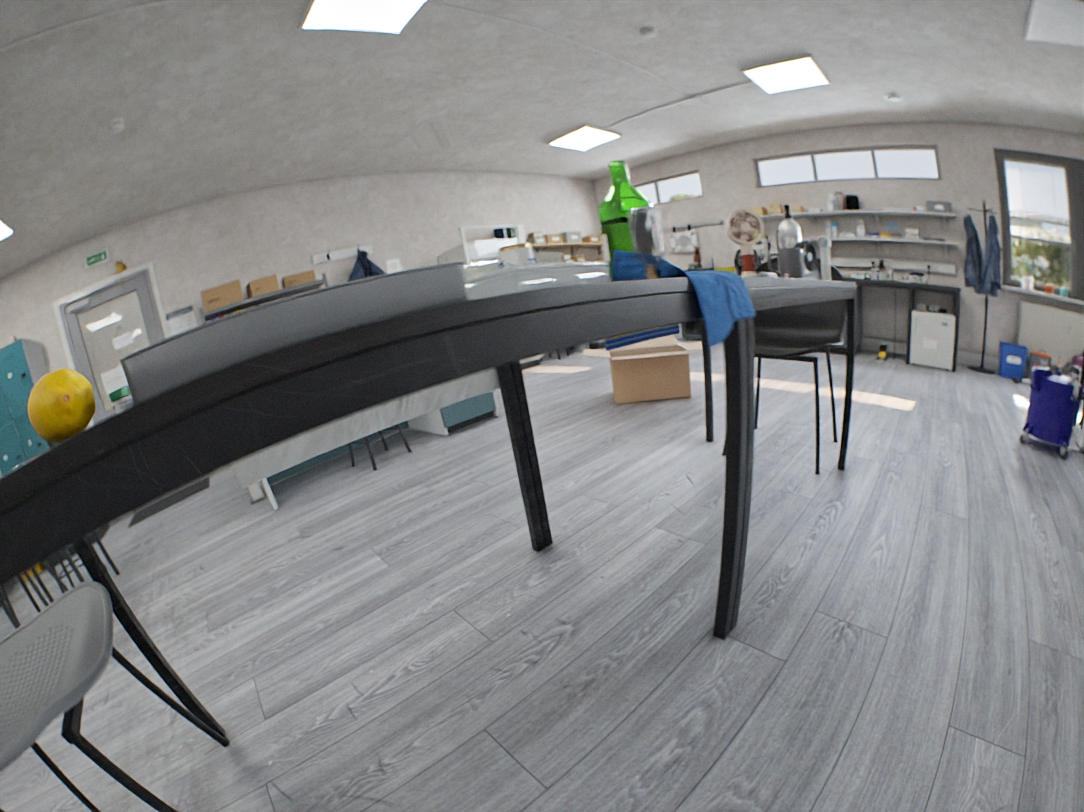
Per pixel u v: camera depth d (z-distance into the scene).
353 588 1.327
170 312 2.759
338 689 0.934
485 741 0.766
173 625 1.265
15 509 0.133
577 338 0.380
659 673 0.843
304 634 1.143
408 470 2.275
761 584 1.014
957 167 1.994
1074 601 0.566
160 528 2.346
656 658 0.882
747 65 1.887
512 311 0.324
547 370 4.435
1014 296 2.182
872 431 1.749
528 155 3.973
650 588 1.094
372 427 0.934
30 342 1.772
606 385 3.321
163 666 0.685
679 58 1.912
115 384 2.610
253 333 0.237
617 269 0.548
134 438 0.186
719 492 1.480
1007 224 1.888
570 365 4.507
